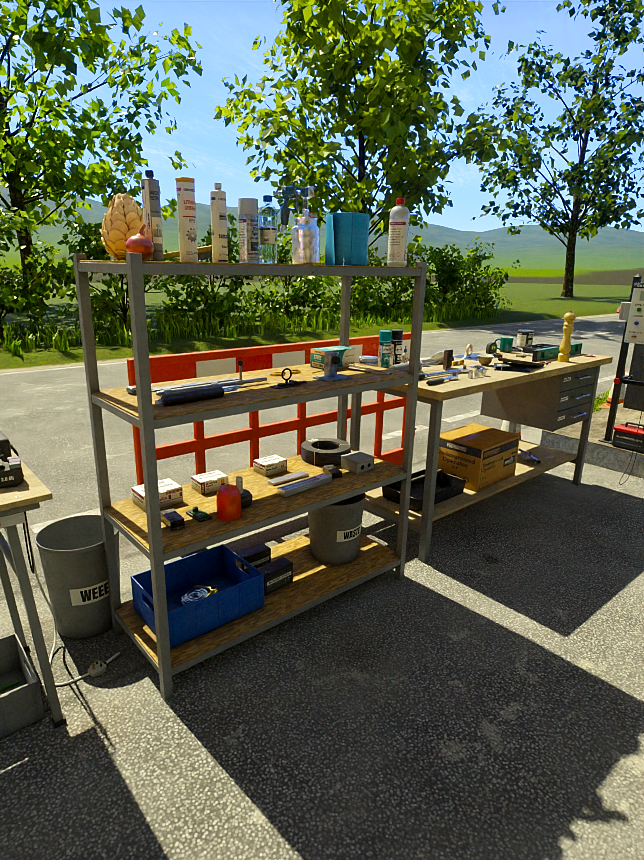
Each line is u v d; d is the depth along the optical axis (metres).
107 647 2.061
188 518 1.896
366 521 3.126
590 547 2.877
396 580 2.539
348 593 2.431
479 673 1.963
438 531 3.022
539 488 3.647
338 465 2.431
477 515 3.228
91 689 1.856
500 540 2.934
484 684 1.911
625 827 1.427
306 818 1.435
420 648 2.087
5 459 1.628
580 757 1.630
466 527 3.075
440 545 2.869
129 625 2.000
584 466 4.077
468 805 1.478
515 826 1.424
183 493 2.102
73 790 1.499
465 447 3.049
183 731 1.696
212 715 1.758
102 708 1.778
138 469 2.478
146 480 1.585
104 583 2.078
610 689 1.899
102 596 2.085
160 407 1.664
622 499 3.495
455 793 1.511
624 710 1.809
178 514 1.847
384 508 2.842
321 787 1.521
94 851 1.345
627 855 1.358
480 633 2.179
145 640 1.921
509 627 2.219
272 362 2.816
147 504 1.612
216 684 1.888
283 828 1.408
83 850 1.347
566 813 1.461
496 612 2.315
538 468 3.440
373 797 1.495
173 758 1.602
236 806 1.463
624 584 2.541
